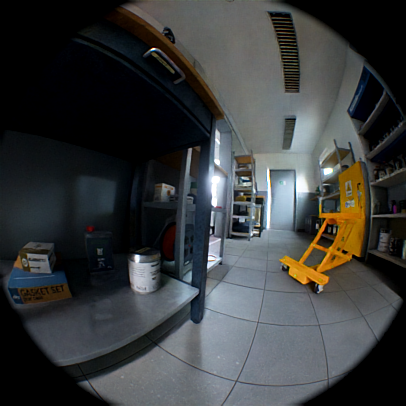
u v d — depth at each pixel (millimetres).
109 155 508
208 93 299
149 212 791
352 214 534
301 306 389
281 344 208
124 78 125
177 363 166
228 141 2357
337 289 389
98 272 312
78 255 367
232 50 781
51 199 256
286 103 1606
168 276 436
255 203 2610
